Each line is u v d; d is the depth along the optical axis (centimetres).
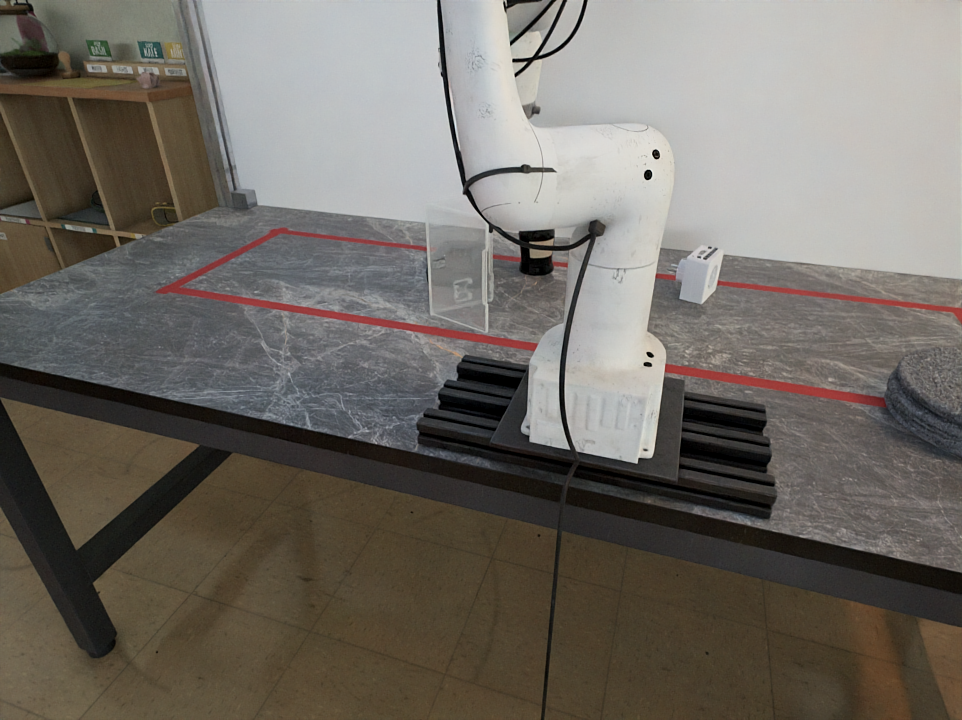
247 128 131.3
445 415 63.5
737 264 108.7
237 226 126.6
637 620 129.0
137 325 87.6
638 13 98.4
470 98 45.1
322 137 126.8
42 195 203.9
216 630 126.8
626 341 55.2
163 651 122.8
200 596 134.1
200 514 155.5
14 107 191.3
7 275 227.2
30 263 219.9
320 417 68.3
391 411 69.3
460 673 118.7
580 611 130.9
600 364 56.0
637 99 104.6
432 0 107.1
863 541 52.7
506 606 131.9
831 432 66.1
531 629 127.1
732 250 112.0
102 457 175.0
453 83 47.1
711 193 108.3
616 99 105.6
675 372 76.7
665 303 94.5
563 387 45.7
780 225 107.4
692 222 111.8
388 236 121.5
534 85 73.1
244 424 69.4
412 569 140.5
